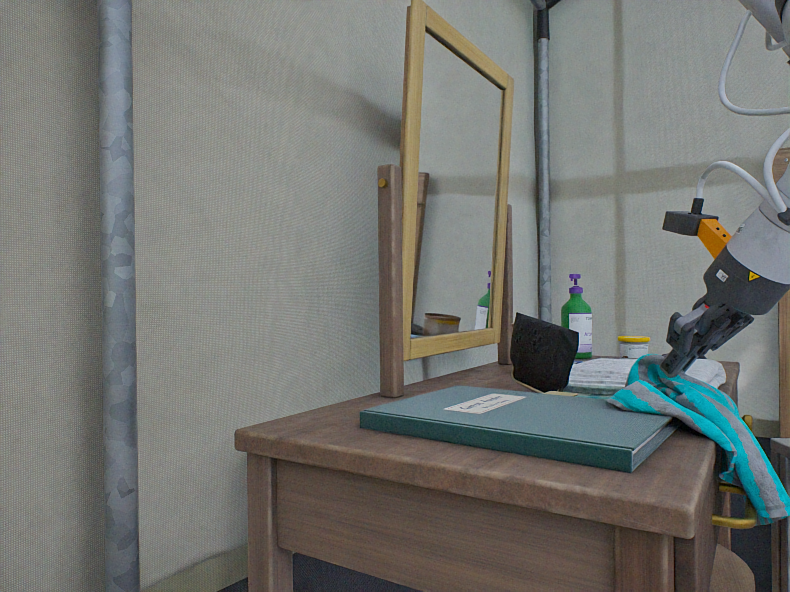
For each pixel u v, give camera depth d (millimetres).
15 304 541
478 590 538
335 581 925
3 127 532
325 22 911
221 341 745
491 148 1184
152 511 664
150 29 669
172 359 689
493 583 529
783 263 563
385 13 1068
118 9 574
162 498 676
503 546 524
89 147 607
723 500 772
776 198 544
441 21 961
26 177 550
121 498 575
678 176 1578
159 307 676
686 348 649
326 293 919
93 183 611
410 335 940
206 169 732
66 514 581
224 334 749
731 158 1506
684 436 621
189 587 702
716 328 633
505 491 495
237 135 770
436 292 1023
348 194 964
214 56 743
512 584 519
